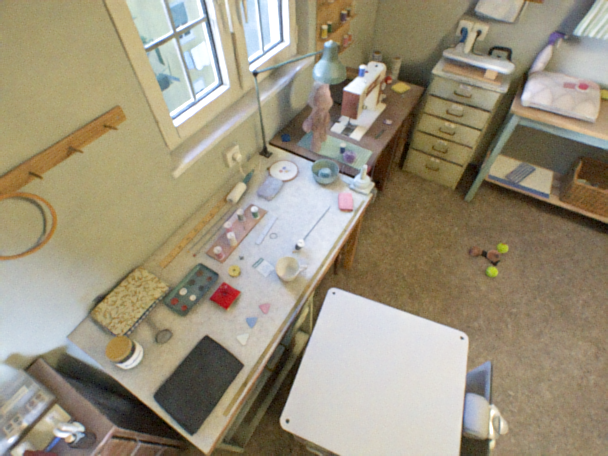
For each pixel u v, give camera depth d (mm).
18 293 911
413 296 2006
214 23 1194
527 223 2340
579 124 1741
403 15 2217
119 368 1050
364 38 2296
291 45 1651
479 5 1897
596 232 2288
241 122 1438
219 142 1394
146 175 1129
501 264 2138
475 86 1922
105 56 852
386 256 2182
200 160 1337
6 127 732
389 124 1813
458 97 2016
